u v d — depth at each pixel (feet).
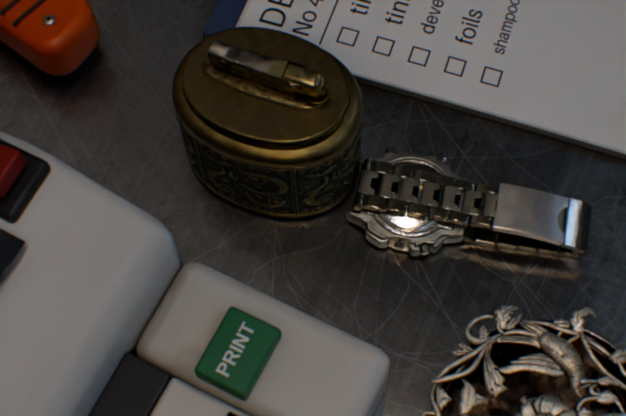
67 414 1.010
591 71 1.548
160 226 1.077
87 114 1.560
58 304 1.021
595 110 1.520
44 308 1.017
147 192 1.502
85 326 1.022
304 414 1.053
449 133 1.530
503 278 1.432
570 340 1.237
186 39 1.612
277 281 1.439
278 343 1.086
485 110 1.525
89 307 1.028
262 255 1.456
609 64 1.553
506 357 1.371
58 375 1.002
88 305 1.028
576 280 1.428
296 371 1.073
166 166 1.519
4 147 1.029
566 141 1.515
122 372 1.077
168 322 1.099
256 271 1.446
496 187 1.491
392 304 1.421
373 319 1.412
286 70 1.303
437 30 1.585
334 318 1.415
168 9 1.637
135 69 1.591
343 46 1.577
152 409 1.064
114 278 1.043
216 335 1.074
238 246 1.463
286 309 1.104
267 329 1.075
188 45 1.607
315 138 1.319
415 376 1.377
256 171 1.366
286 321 1.096
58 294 1.024
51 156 1.068
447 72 1.553
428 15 1.598
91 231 1.050
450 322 1.408
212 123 1.330
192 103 1.340
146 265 1.063
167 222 1.481
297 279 1.440
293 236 1.467
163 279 1.105
